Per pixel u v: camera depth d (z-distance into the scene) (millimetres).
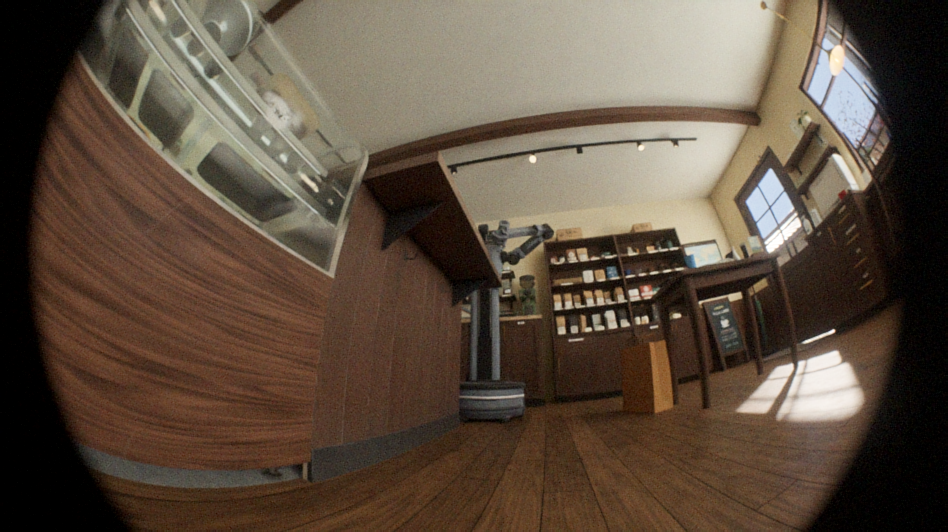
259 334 372
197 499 116
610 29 1333
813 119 646
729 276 1000
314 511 258
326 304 563
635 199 3133
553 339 2507
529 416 1592
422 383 980
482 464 661
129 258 148
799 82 641
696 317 984
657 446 556
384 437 663
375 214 829
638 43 1371
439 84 1923
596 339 2372
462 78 1872
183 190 244
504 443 917
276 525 173
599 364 2261
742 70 1154
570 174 2837
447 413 1169
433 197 844
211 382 251
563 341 2470
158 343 177
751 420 393
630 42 1384
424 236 1072
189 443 165
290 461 339
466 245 1134
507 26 1450
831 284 605
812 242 842
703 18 943
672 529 155
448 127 2338
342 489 380
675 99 1728
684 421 715
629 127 2141
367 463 555
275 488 283
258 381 342
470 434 1093
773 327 1524
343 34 1433
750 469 179
